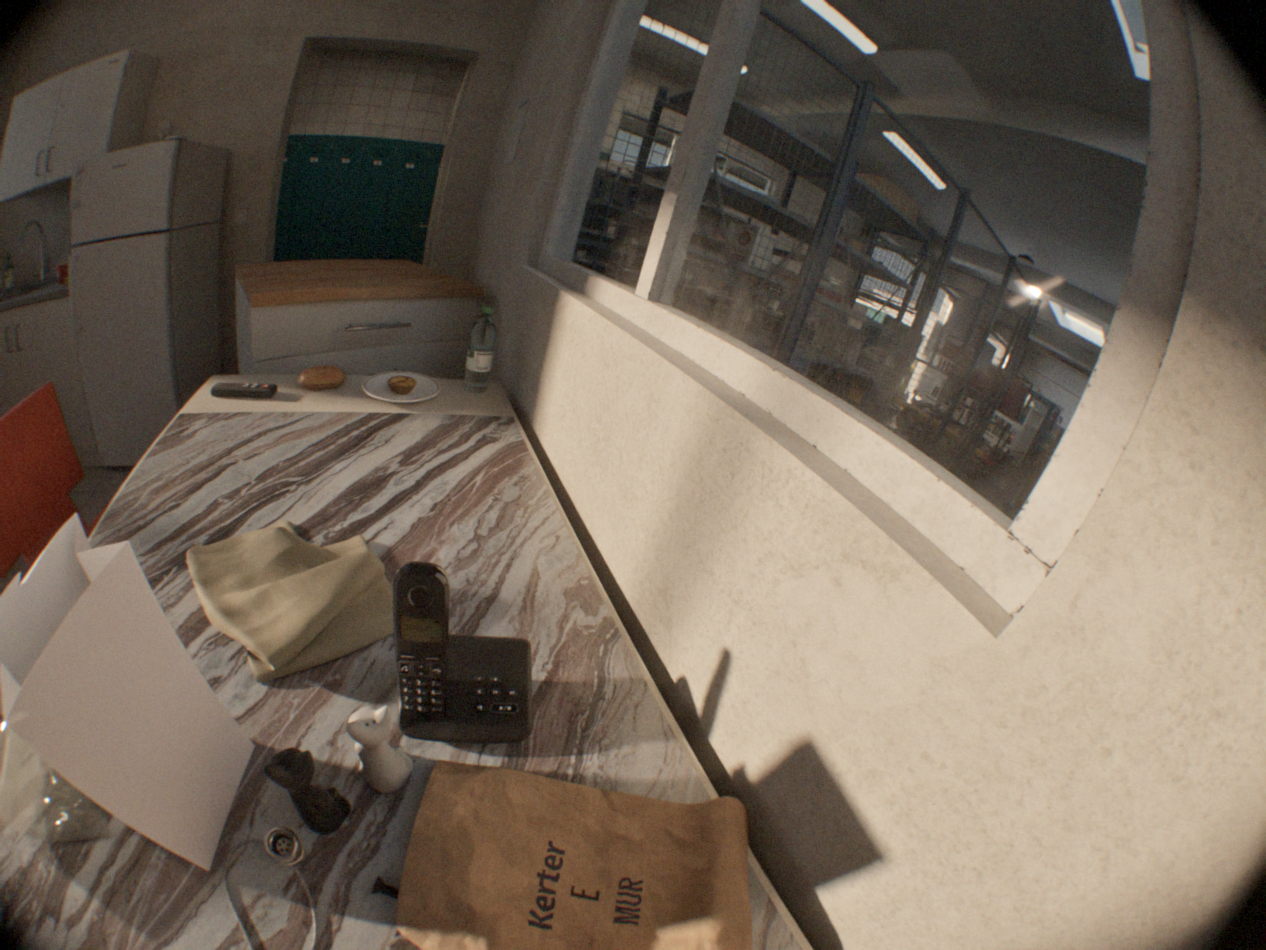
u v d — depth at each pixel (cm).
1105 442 16.8
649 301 66.0
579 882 28.0
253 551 44.6
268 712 31.7
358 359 119.6
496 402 105.9
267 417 73.4
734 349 49.1
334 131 286.0
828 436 38.1
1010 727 18.0
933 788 21.9
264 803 24.4
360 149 278.0
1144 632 11.4
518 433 94.4
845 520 31.3
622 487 63.1
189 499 49.0
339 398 87.9
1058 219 263.8
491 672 39.5
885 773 25.7
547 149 98.7
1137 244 12.0
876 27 162.1
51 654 8.5
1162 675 9.8
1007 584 23.1
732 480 42.9
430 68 285.2
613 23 77.2
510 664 40.5
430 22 125.0
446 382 109.2
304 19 96.1
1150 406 11.6
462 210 192.7
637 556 59.5
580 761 38.8
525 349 107.7
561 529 70.2
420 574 32.0
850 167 156.4
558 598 57.4
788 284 186.3
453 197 186.9
